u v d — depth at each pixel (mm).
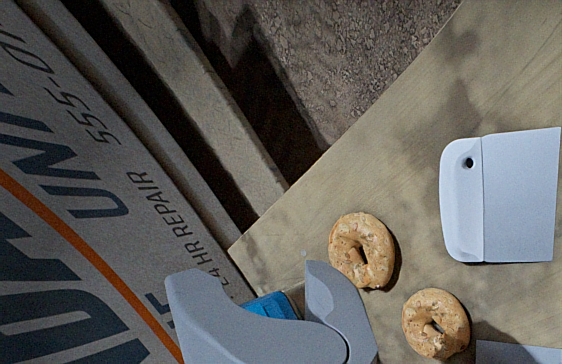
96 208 767
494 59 370
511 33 358
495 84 378
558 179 391
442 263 481
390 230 489
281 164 1440
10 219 693
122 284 750
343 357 193
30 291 671
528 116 378
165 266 815
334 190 495
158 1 933
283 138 1390
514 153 390
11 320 648
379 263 483
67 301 691
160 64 989
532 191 402
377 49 1149
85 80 849
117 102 880
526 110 377
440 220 458
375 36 1138
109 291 733
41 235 705
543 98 367
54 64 827
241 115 984
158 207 844
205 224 926
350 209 498
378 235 470
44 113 782
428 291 485
